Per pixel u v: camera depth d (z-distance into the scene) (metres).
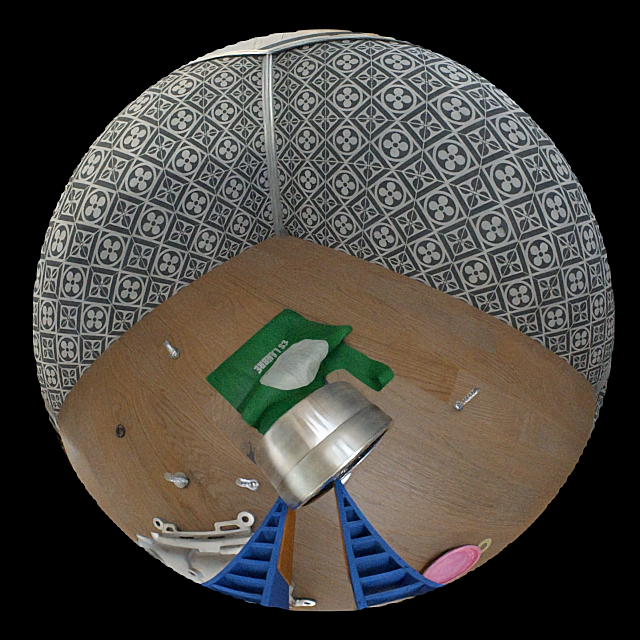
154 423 0.355
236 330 0.541
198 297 0.637
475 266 0.531
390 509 0.268
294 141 0.608
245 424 0.377
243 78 0.385
